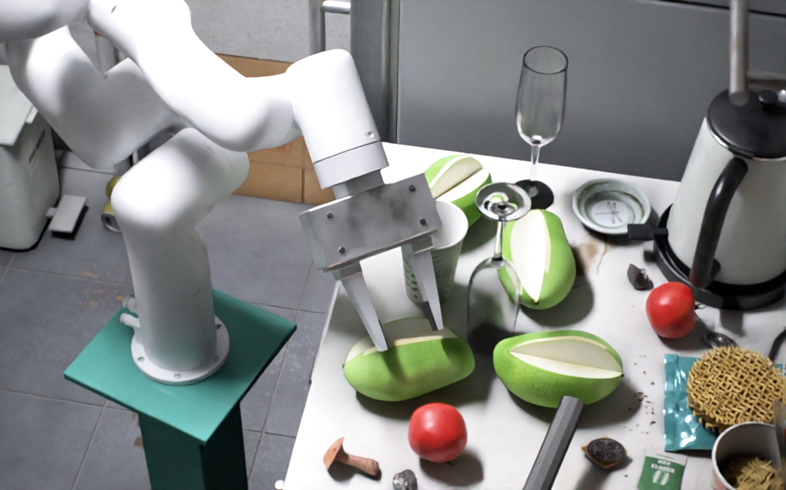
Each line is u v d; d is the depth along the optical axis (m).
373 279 1.735
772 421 1.551
